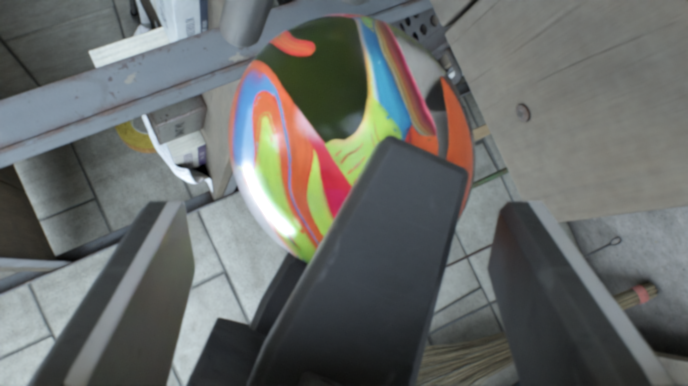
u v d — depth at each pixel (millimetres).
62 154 1365
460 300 1581
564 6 278
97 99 398
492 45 340
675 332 1490
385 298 112
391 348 112
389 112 125
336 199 128
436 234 115
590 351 79
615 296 1479
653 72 248
